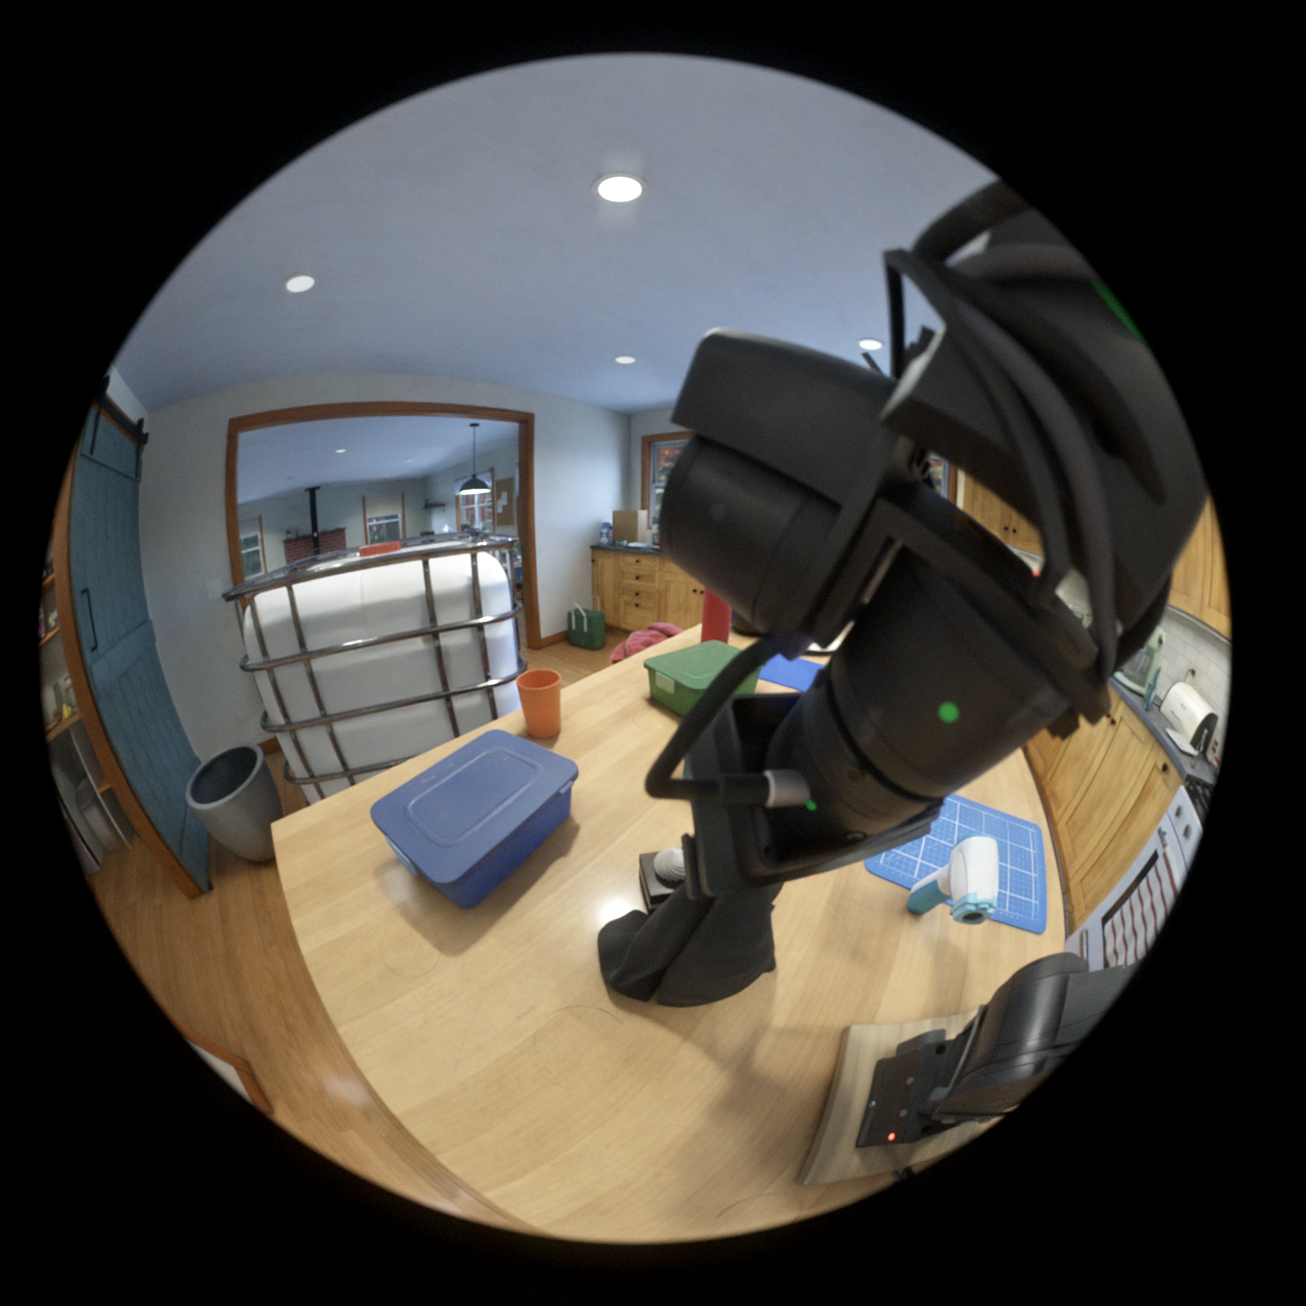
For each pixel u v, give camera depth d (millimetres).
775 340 58
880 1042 116
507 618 1088
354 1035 110
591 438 3243
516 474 4929
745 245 731
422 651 989
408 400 1820
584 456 3245
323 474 4096
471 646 1070
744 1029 172
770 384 60
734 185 408
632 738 580
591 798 449
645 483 3708
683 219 623
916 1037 87
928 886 220
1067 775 892
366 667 903
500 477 5281
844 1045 129
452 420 3125
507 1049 149
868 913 257
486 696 1147
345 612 828
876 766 70
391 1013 149
